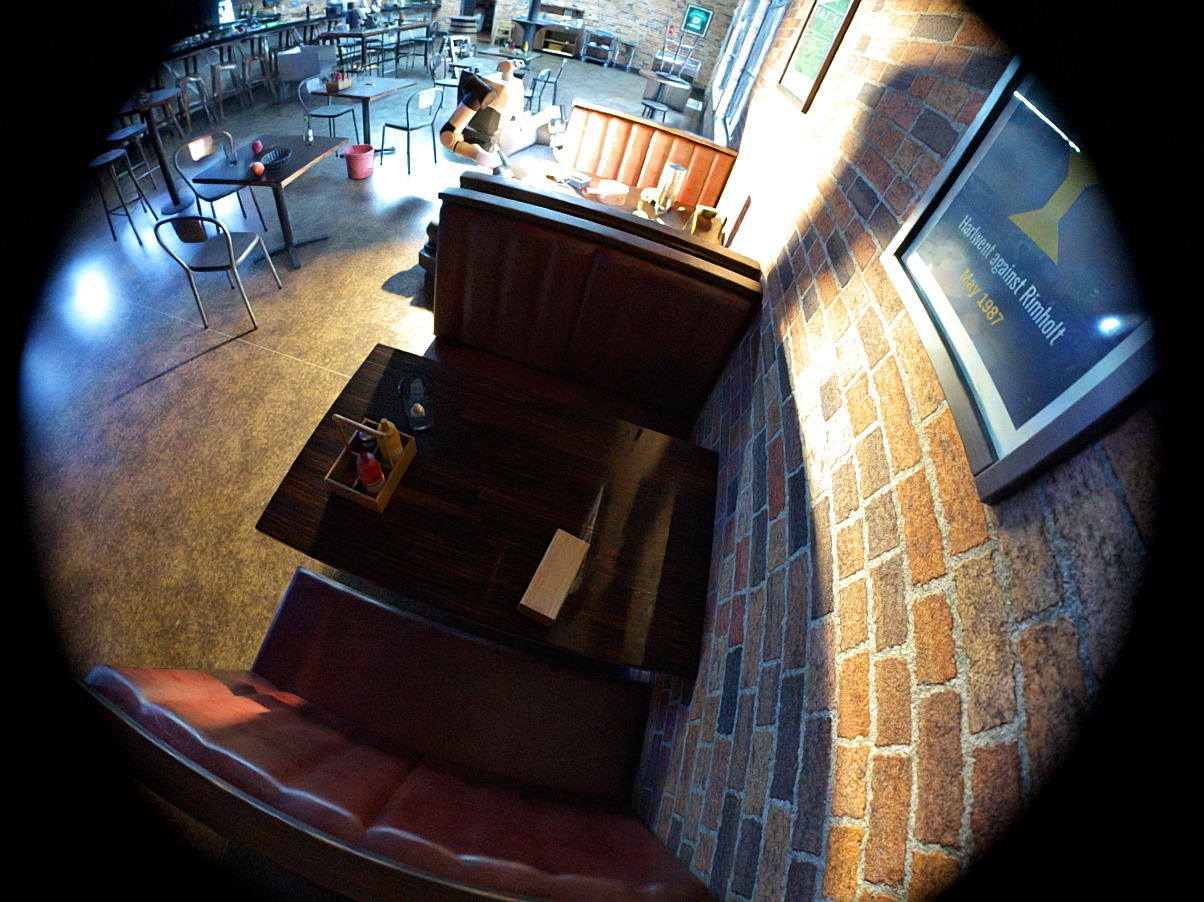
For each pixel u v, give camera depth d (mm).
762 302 1413
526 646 1634
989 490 370
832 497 727
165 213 2628
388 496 1057
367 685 1045
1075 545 263
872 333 728
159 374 1837
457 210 1389
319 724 805
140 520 1417
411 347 2355
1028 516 328
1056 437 296
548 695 1155
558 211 1517
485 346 1781
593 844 633
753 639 817
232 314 2195
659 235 1516
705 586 1136
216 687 684
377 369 1292
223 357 2013
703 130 6119
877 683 459
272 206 2915
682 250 1537
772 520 926
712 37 8438
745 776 630
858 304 799
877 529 579
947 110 543
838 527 680
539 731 1091
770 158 1748
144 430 1643
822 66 1191
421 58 6993
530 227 1405
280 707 783
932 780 310
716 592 1080
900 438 585
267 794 440
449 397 1295
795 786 505
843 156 983
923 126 620
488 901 409
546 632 982
